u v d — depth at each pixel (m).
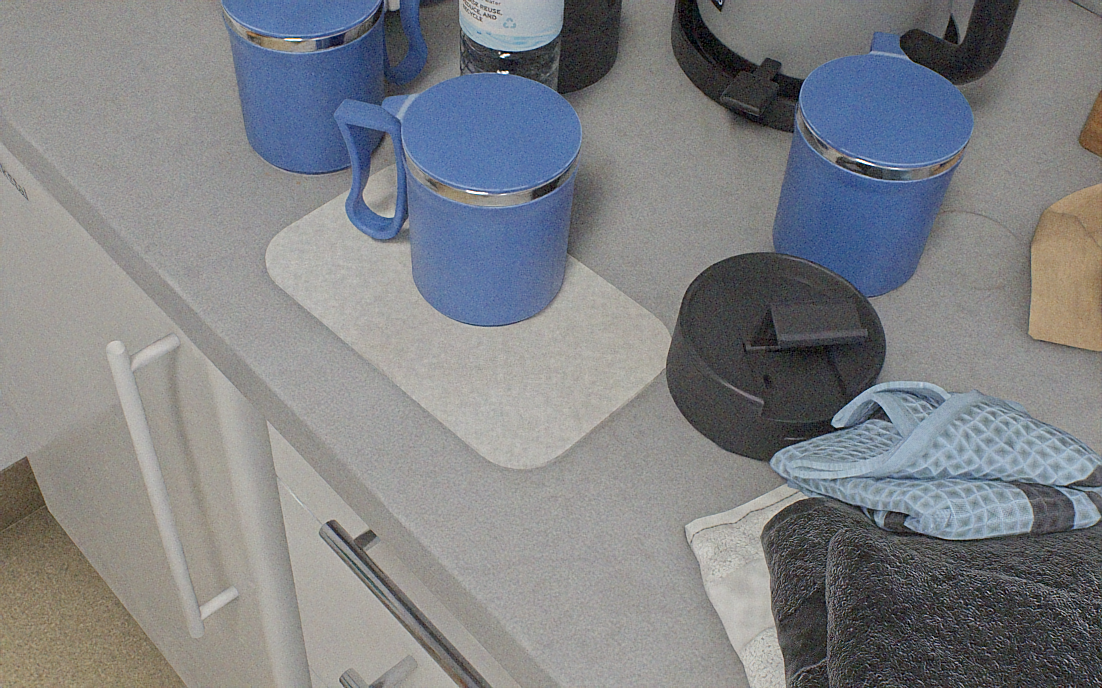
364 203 0.717
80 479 1.343
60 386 1.185
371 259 0.720
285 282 0.706
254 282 0.710
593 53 0.815
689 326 0.643
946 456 0.546
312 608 0.975
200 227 0.735
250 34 0.695
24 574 1.616
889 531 0.572
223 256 0.721
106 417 1.103
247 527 0.938
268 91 0.722
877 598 0.500
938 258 0.745
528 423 0.651
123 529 1.298
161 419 0.963
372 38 0.719
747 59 0.804
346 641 0.949
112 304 0.908
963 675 0.481
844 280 0.668
